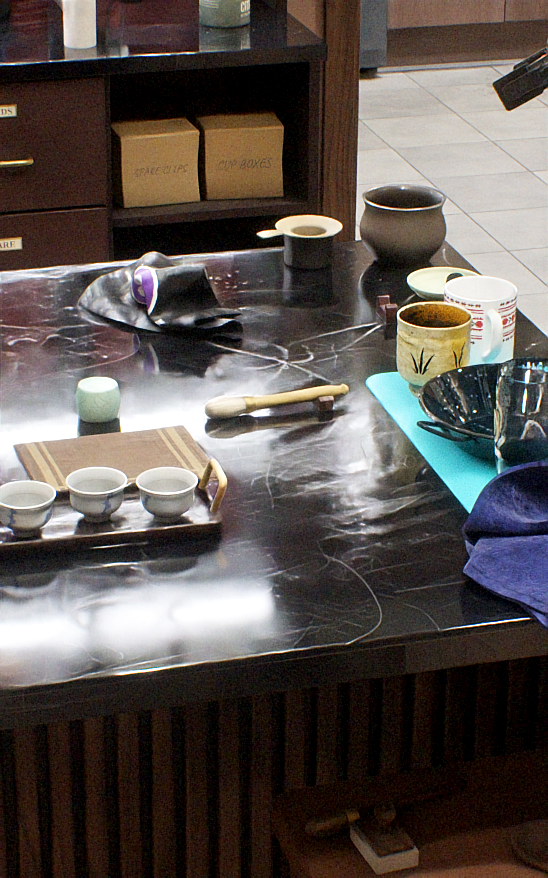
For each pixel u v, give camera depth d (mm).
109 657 1807
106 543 1982
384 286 2629
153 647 1823
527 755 2190
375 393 2323
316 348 2443
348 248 2756
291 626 1858
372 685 2306
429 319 2325
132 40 3705
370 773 2351
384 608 1889
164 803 2274
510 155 6040
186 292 2485
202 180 3851
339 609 1886
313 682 1837
